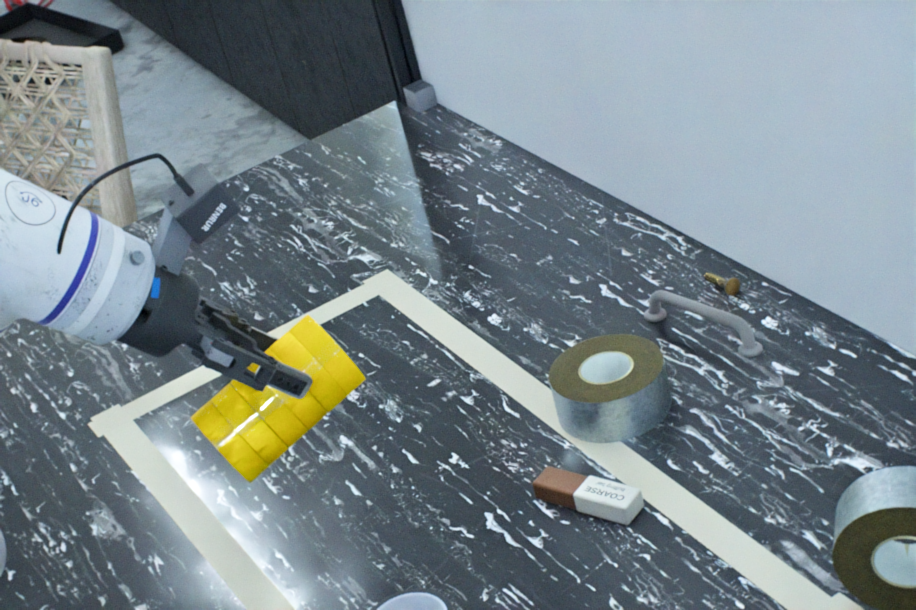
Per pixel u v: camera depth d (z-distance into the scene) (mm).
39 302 1353
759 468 1833
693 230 2245
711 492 1817
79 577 1938
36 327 2449
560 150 2475
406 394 2099
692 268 2195
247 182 2692
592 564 1764
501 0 2420
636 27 2136
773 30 1888
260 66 4563
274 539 1916
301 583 1842
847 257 1965
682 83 2102
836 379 1933
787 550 1717
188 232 1391
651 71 2153
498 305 2224
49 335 2421
